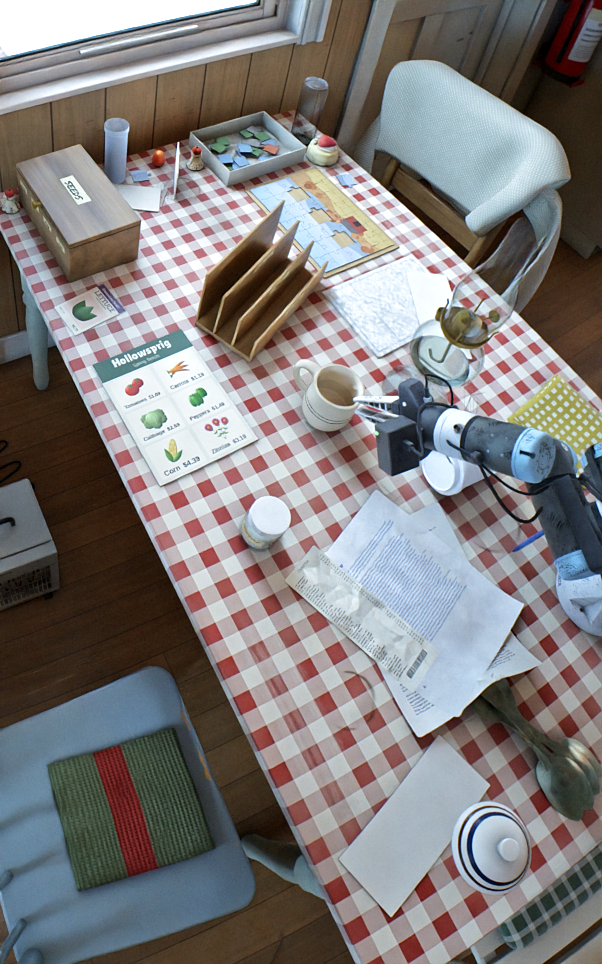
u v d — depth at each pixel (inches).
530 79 78.44
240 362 42.34
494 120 48.48
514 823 17.53
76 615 57.10
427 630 28.37
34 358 70.94
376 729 25.60
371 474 35.31
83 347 44.72
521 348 39.76
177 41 56.84
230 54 56.94
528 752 23.13
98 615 56.86
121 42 55.14
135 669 52.86
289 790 24.42
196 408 40.11
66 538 62.80
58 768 34.66
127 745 35.16
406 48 72.92
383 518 33.20
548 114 79.90
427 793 22.98
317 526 33.63
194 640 54.03
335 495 34.77
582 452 33.28
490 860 16.75
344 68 63.68
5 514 51.86
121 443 39.13
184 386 41.39
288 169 56.18
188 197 54.74
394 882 20.63
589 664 25.17
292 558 32.57
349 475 35.51
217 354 43.03
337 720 26.27
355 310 43.98
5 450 70.80
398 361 40.64
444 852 21.05
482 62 78.76
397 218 50.36
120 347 44.38
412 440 28.03
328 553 32.36
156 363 42.93
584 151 75.65
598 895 23.52
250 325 43.38
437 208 58.23
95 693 38.10
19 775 34.85
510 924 23.20
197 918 27.80
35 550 49.38
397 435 28.00
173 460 37.74
